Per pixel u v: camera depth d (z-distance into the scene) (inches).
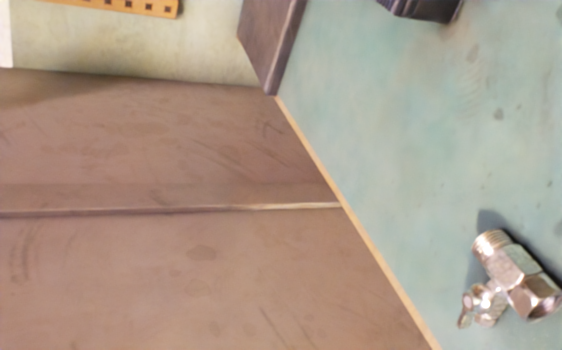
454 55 12.42
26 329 14.15
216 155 23.81
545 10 10.09
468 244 11.96
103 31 26.05
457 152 12.31
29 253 16.32
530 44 10.40
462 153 12.16
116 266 16.81
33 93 24.09
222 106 27.96
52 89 24.82
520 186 10.62
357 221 16.60
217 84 30.07
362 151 16.20
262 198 21.47
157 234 18.53
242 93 29.95
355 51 16.62
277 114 28.90
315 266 19.33
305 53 20.04
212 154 23.79
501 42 11.09
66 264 16.35
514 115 10.76
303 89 20.19
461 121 12.19
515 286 9.70
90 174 20.32
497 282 10.13
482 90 11.59
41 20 24.72
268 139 26.31
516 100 10.72
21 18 24.36
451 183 12.50
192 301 16.44
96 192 19.07
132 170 21.23
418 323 13.74
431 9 11.75
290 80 21.35
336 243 20.79
